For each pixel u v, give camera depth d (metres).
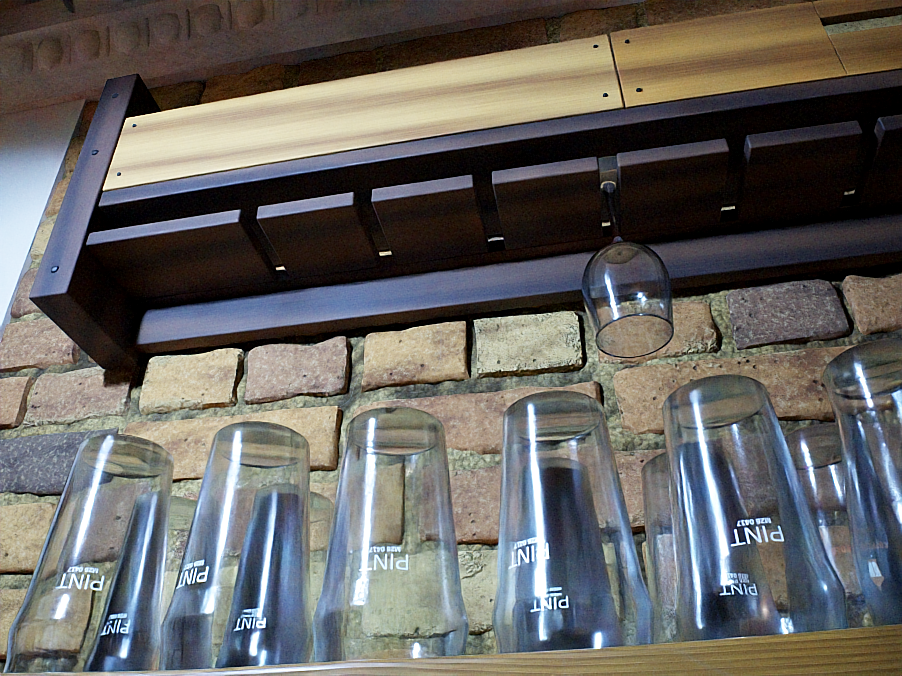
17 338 0.861
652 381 0.683
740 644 0.346
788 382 0.658
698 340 0.695
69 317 0.727
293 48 1.037
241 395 0.768
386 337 0.765
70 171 1.009
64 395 0.802
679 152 0.653
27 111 1.102
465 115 0.727
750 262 0.705
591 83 0.719
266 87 1.020
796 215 0.712
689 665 0.346
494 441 0.680
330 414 0.726
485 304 0.742
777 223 0.721
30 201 0.986
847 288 0.696
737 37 0.718
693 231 0.729
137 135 0.808
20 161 1.038
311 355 0.768
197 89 1.058
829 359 0.662
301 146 0.747
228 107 0.803
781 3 0.925
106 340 0.760
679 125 0.686
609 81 0.716
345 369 0.753
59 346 0.840
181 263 0.757
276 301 0.786
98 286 0.747
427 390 0.736
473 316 0.768
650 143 0.703
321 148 0.740
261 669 0.382
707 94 0.684
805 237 0.709
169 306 0.811
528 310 0.758
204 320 0.791
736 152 0.713
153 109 0.893
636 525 0.617
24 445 0.776
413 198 0.687
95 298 0.740
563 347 0.720
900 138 0.633
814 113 0.675
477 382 0.728
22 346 0.851
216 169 0.752
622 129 0.689
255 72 1.044
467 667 0.363
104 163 0.788
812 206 0.701
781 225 0.723
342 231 0.722
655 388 0.679
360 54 1.023
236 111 0.797
